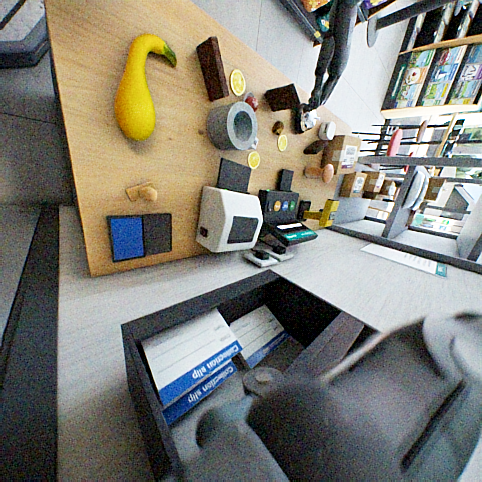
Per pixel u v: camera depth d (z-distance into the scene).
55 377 0.229
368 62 2.652
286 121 0.678
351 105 2.729
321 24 1.604
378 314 0.437
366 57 2.574
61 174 0.980
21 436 0.179
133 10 0.333
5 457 0.166
